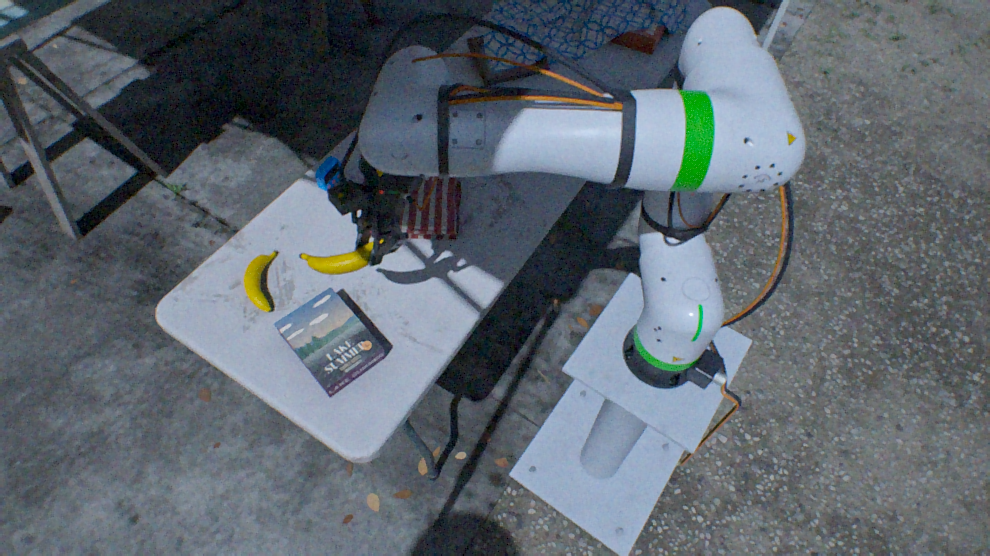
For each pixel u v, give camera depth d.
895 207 2.489
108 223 2.313
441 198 1.404
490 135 0.687
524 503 1.778
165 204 2.375
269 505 1.751
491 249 1.384
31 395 1.916
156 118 2.648
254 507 1.746
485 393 1.968
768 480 1.838
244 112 2.688
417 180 0.889
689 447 1.129
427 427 1.897
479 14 3.168
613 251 2.313
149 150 2.538
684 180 0.712
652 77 1.756
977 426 1.958
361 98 2.765
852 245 2.368
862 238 2.390
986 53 3.116
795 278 2.270
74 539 1.683
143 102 2.704
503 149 0.695
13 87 1.833
